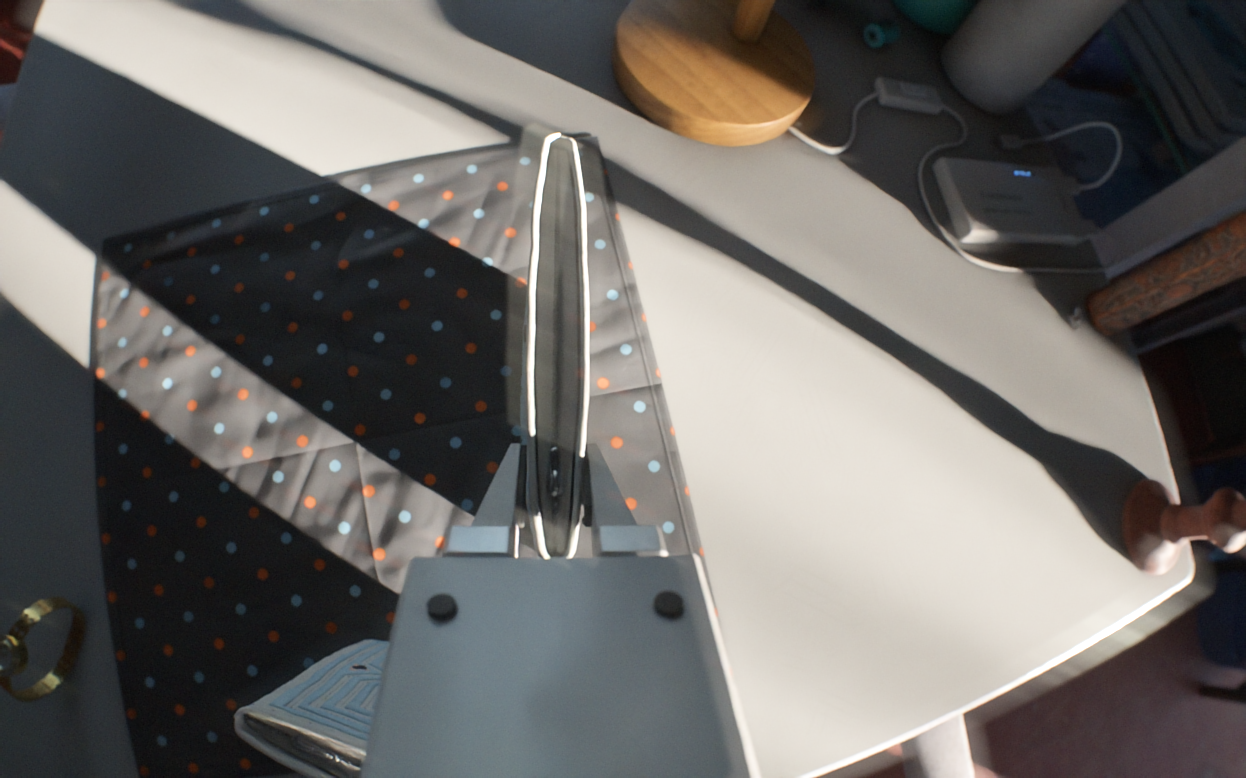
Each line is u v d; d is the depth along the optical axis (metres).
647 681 0.102
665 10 0.396
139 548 0.290
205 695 0.276
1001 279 0.405
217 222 0.342
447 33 0.399
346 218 0.353
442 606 0.112
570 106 0.393
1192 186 0.362
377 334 0.338
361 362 0.333
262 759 0.272
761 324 0.369
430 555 0.312
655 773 0.086
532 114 0.388
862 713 0.318
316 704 0.174
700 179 0.390
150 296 0.325
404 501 0.318
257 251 0.341
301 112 0.369
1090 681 1.067
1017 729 1.025
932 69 0.453
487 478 0.326
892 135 0.424
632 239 0.372
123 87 0.360
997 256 0.409
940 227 0.403
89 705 0.263
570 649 0.108
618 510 0.160
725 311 0.368
